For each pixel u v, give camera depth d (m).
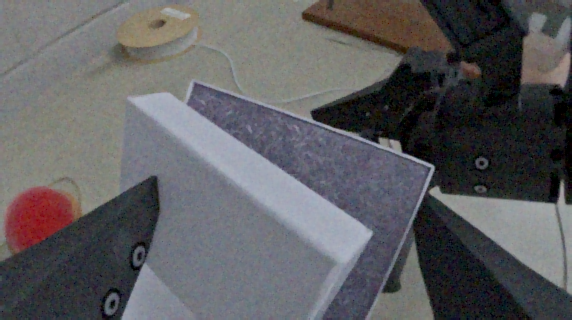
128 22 0.424
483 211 0.257
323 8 0.451
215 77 0.375
